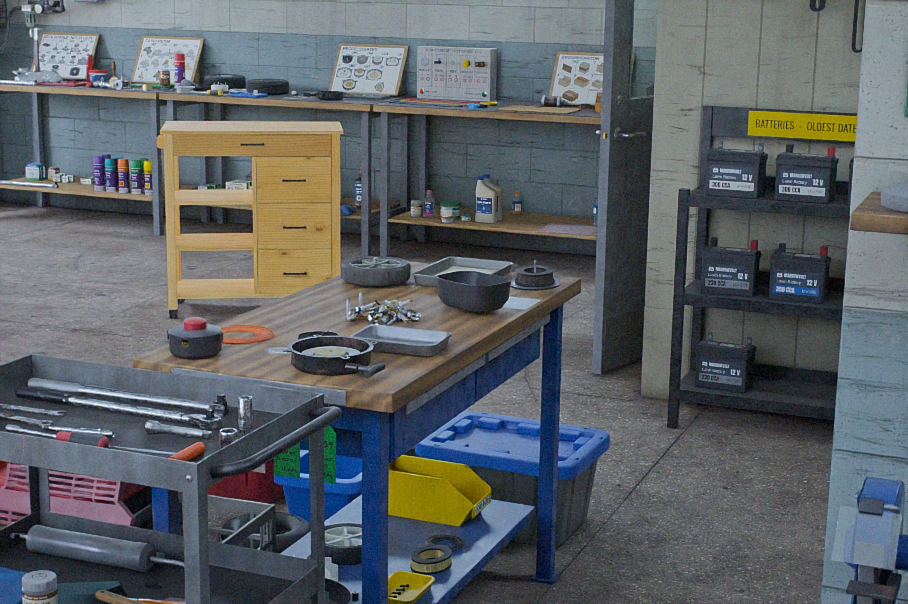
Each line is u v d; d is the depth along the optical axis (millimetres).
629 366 6299
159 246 8761
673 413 5451
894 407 1999
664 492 4799
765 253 5566
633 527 4496
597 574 4145
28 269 8063
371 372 2933
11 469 3881
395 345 3144
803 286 5272
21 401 2918
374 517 2970
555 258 8584
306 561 2912
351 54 8972
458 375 3206
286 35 9176
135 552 2942
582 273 8179
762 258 5574
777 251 5356
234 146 6851
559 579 4108
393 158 9063
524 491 4297
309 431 2625
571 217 8617
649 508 4655
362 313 3479
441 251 8740
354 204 8959
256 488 4612
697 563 4232
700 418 5590
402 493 3991
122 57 9667
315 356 2967
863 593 1765
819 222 5466
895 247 1957
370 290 3762
